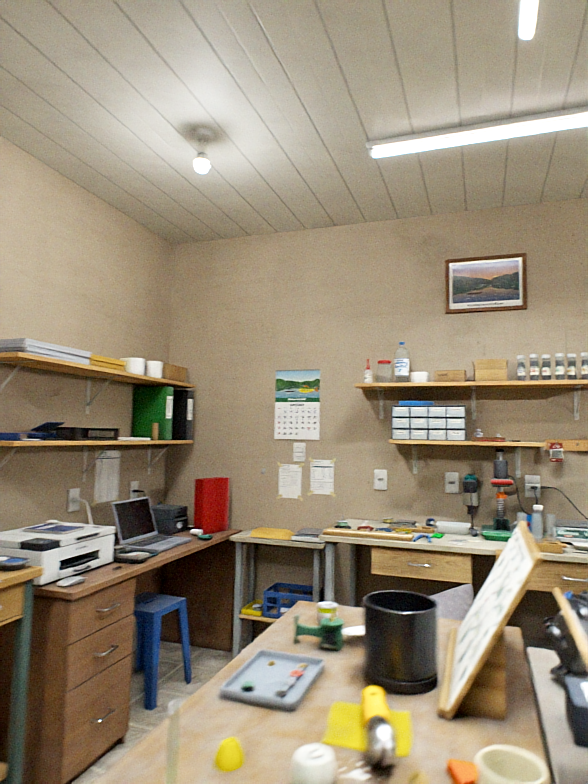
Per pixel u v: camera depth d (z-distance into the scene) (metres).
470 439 3.071
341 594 3.235
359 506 3.245
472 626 1.174
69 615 2.030
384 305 3.301
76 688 2.053
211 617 3.407
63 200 2.832
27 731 2.046
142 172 2.787
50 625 2.053
